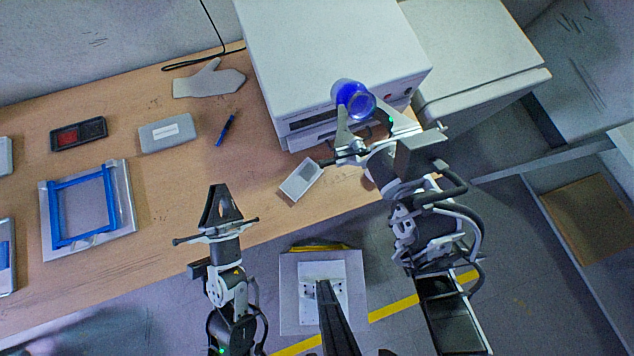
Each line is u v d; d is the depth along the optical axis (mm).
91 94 773
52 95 771
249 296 1342
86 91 776
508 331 1308
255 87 785
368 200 690
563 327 1315
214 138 736
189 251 648
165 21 694
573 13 1274
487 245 1427
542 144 1602
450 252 270
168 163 714
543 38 1437
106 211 655
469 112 837
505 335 1302
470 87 773
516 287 1367
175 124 719
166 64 806
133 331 1292
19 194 685
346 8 577
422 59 540
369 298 1345
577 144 1389
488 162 1565
